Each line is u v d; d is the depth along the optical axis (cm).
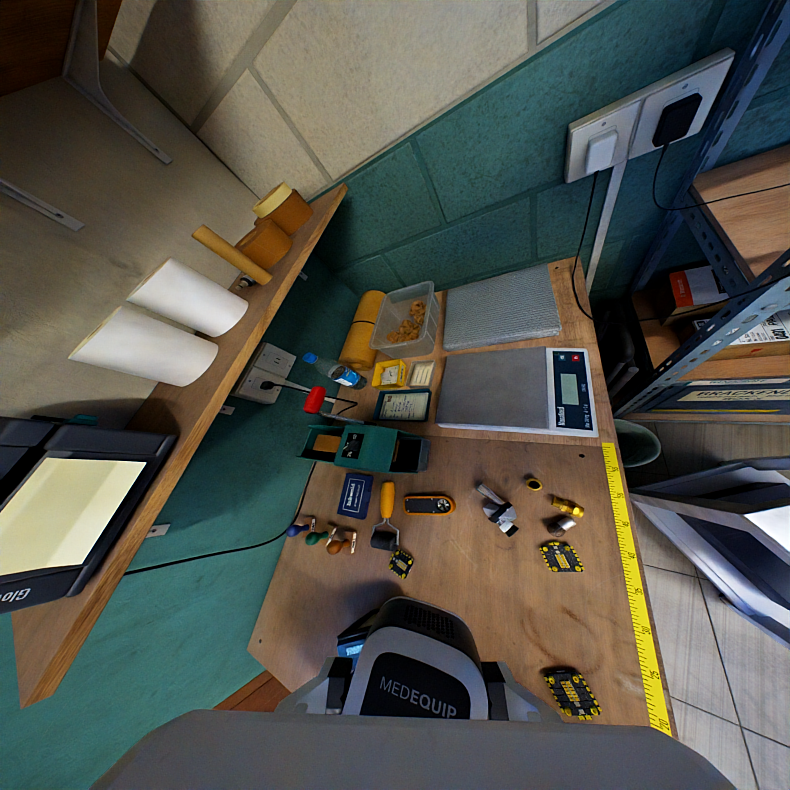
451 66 35.4
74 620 19.0
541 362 45.9
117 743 35.6
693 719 63.6
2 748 28.1
